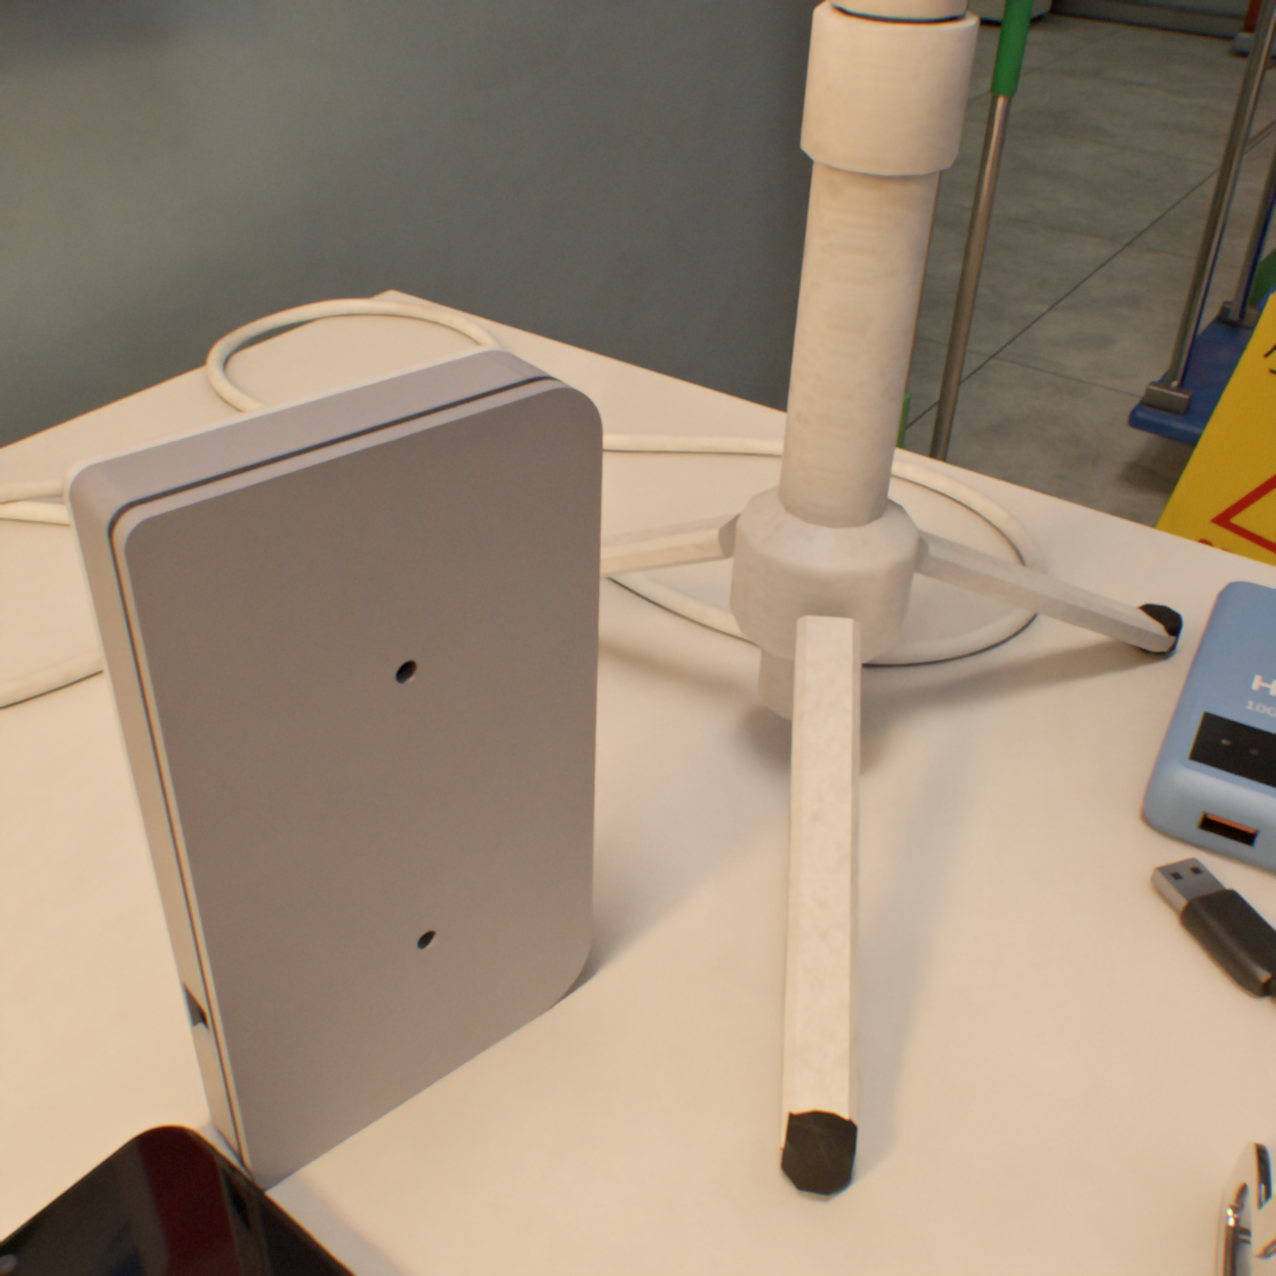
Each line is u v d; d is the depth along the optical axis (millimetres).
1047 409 2285
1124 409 2297
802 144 267
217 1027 222
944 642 388
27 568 414
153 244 561
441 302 726
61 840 318
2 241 505
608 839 325
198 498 173
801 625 298
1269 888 320
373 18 619
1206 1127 265
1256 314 2156
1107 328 2599
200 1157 240
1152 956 301
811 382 287
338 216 642
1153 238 3060
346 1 602
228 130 573
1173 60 4673
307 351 557
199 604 180
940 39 243
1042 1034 282
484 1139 257
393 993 245
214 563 178
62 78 503
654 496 466
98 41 510
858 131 252
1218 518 1426
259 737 197
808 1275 237
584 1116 262
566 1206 246
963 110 260
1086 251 2969
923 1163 256
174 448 184
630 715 365
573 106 764
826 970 262
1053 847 329
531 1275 235
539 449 208
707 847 324
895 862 322
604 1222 244
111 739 349
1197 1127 265
